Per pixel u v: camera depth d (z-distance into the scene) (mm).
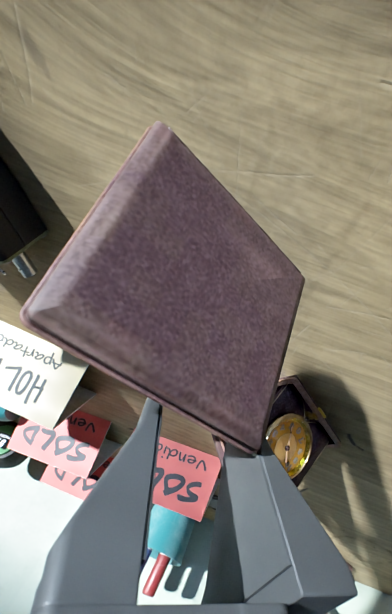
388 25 115
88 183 185
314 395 252
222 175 159
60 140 173
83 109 159
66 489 499
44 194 199
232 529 132
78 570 75
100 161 173
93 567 76
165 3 128
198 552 557
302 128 135
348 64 120
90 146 169
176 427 368
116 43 139
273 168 149
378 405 238
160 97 144
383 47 117
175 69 136
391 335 193
